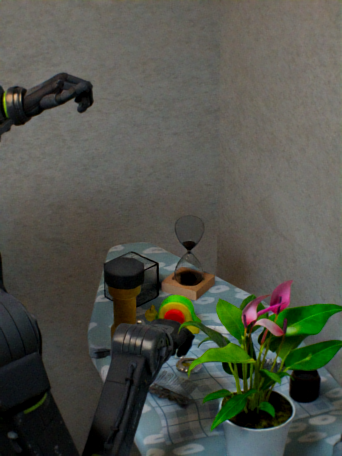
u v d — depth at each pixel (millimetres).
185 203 2666
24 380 1440
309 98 2122
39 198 2543
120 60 2467
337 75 1995
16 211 2538
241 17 2385
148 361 1700
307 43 2094
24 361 1437
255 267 2515
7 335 1420
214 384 2037
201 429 1915
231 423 1760
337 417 1943
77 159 2533
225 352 1705
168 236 2688
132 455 2927
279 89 2250
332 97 2027
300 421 1934
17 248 2577
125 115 2525
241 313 1734
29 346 1437
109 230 2632
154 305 2296
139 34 2456
